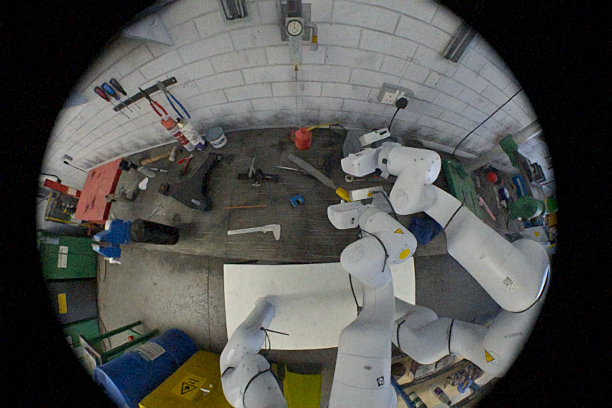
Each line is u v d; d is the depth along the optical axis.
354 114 0.627
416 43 0.246
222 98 0.529
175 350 0.951
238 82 0.462
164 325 1.228
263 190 0.628
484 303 1.145
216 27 0.240
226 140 0.691
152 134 0.649
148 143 0.714
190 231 0.594
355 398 0.106
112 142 0.594
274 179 0.617
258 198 0.620
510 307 0.081
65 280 0.801
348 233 0.578
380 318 0.209
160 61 0.288
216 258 1.419
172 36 0.221
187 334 1.216
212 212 0.611
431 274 1.313
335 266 0.644
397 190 0.273
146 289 1.327
